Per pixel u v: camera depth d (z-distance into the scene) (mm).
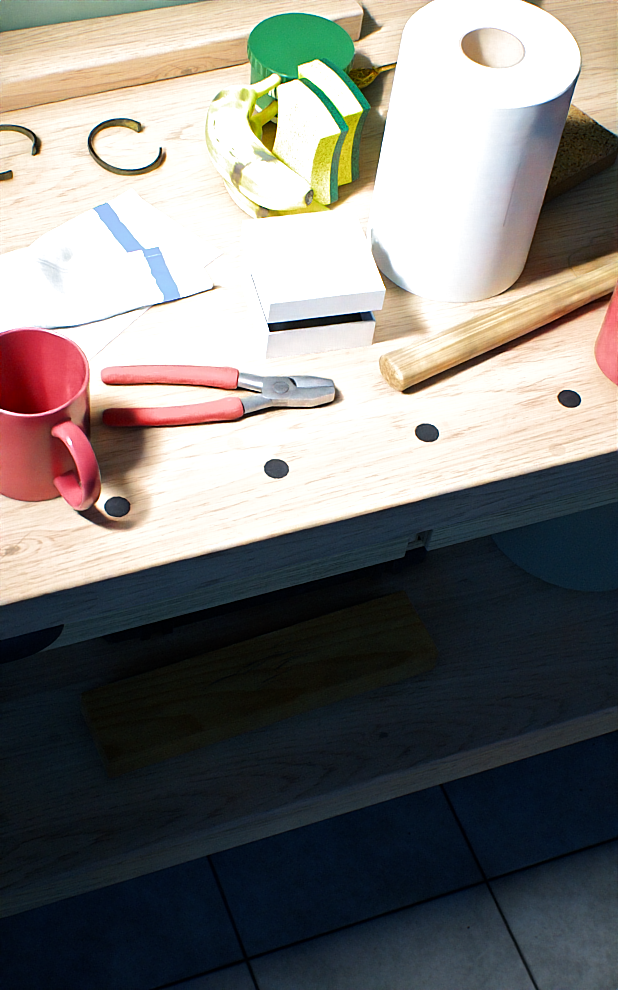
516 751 1834
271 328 1262
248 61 1471
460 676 1819
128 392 1227
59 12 1481
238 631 1829
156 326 1270
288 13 1425
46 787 1692
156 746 1690
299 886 1912
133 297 1275
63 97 1416
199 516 1163
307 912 1894
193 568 1157
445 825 1977
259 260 1232
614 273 1321
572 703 1811
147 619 1300
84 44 1415
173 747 1706
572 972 1879
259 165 1288
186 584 1171
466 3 1222
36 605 1123
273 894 1903
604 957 1893
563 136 1408
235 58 1462
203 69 1456
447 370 1270
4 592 1110
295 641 1783
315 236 1253
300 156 1338
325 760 1740
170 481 1180
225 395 1234
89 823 1672
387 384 1255
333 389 1229
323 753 1745
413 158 1220
